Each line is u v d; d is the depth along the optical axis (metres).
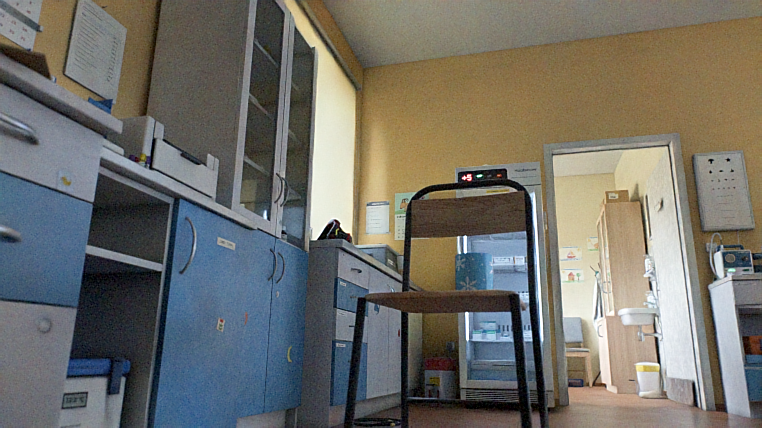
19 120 0.820
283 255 2.296
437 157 4.748
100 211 1.480
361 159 4.942
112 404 1.249
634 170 6.411
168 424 1.340
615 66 4.522
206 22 2.160
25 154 0.867
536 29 4.533
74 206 0.955
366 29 4.572
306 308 2.549
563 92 4.587
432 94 4.912
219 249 1.600
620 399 4.770
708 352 3.831
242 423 2.029
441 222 1.647
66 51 1.811
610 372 5.681
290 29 2.490
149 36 2.221
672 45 4.438
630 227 5.981
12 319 0.830
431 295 1.168
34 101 0.888
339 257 2.582
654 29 4.507
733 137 4.138
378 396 3.304
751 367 3.293
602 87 4.508
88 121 0.974
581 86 4.558
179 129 2.063
